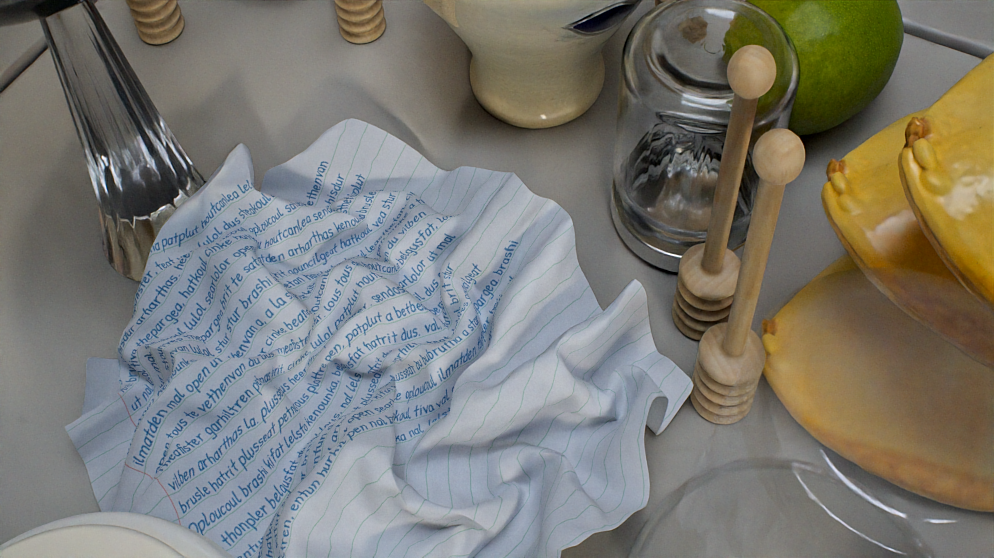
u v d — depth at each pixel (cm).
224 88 40.8
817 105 34.5
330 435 29.8
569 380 29.2
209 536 29.4
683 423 31.5
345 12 40.8
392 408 30.1
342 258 35.4
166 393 29.9
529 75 36.2
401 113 39.6
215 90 40.7
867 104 36.0
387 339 32.4
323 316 32.8
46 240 36.8
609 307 30.6
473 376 30.4
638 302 31.1
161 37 42.2
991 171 22.1
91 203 37.7
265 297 31.6
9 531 30.5
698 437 31.3
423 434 30.0
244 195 33.4
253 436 30.3
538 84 36.9
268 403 30.6
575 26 32.5
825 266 34.6
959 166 22.4
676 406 31.2
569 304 31.9
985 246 22.0
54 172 38.6
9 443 32.2
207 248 32.5
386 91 40.3
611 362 32.4
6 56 42.6
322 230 34.7
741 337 28.8
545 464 29.5
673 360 32.8
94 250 36.4
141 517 20.5
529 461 29.6
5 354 34.1
